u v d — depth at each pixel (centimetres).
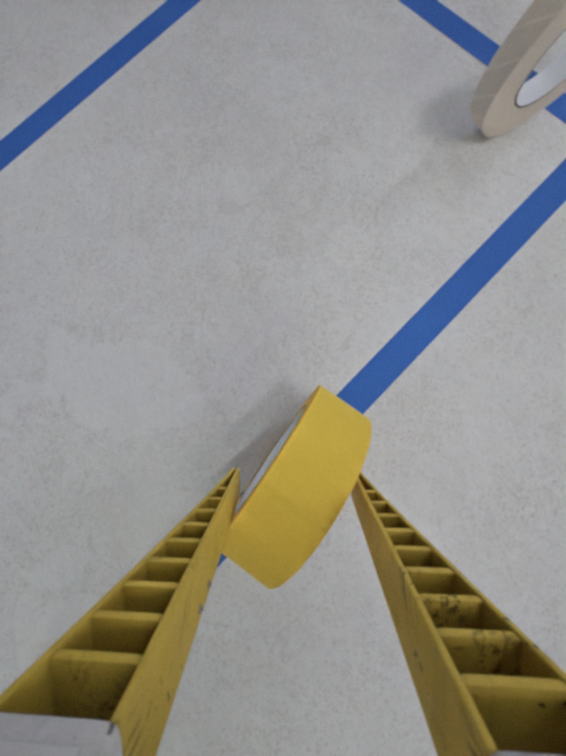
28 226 26.9
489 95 21.9
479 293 25.2
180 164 27.5
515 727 5.4
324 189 26.8
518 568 22.2
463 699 5.1
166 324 25.4
